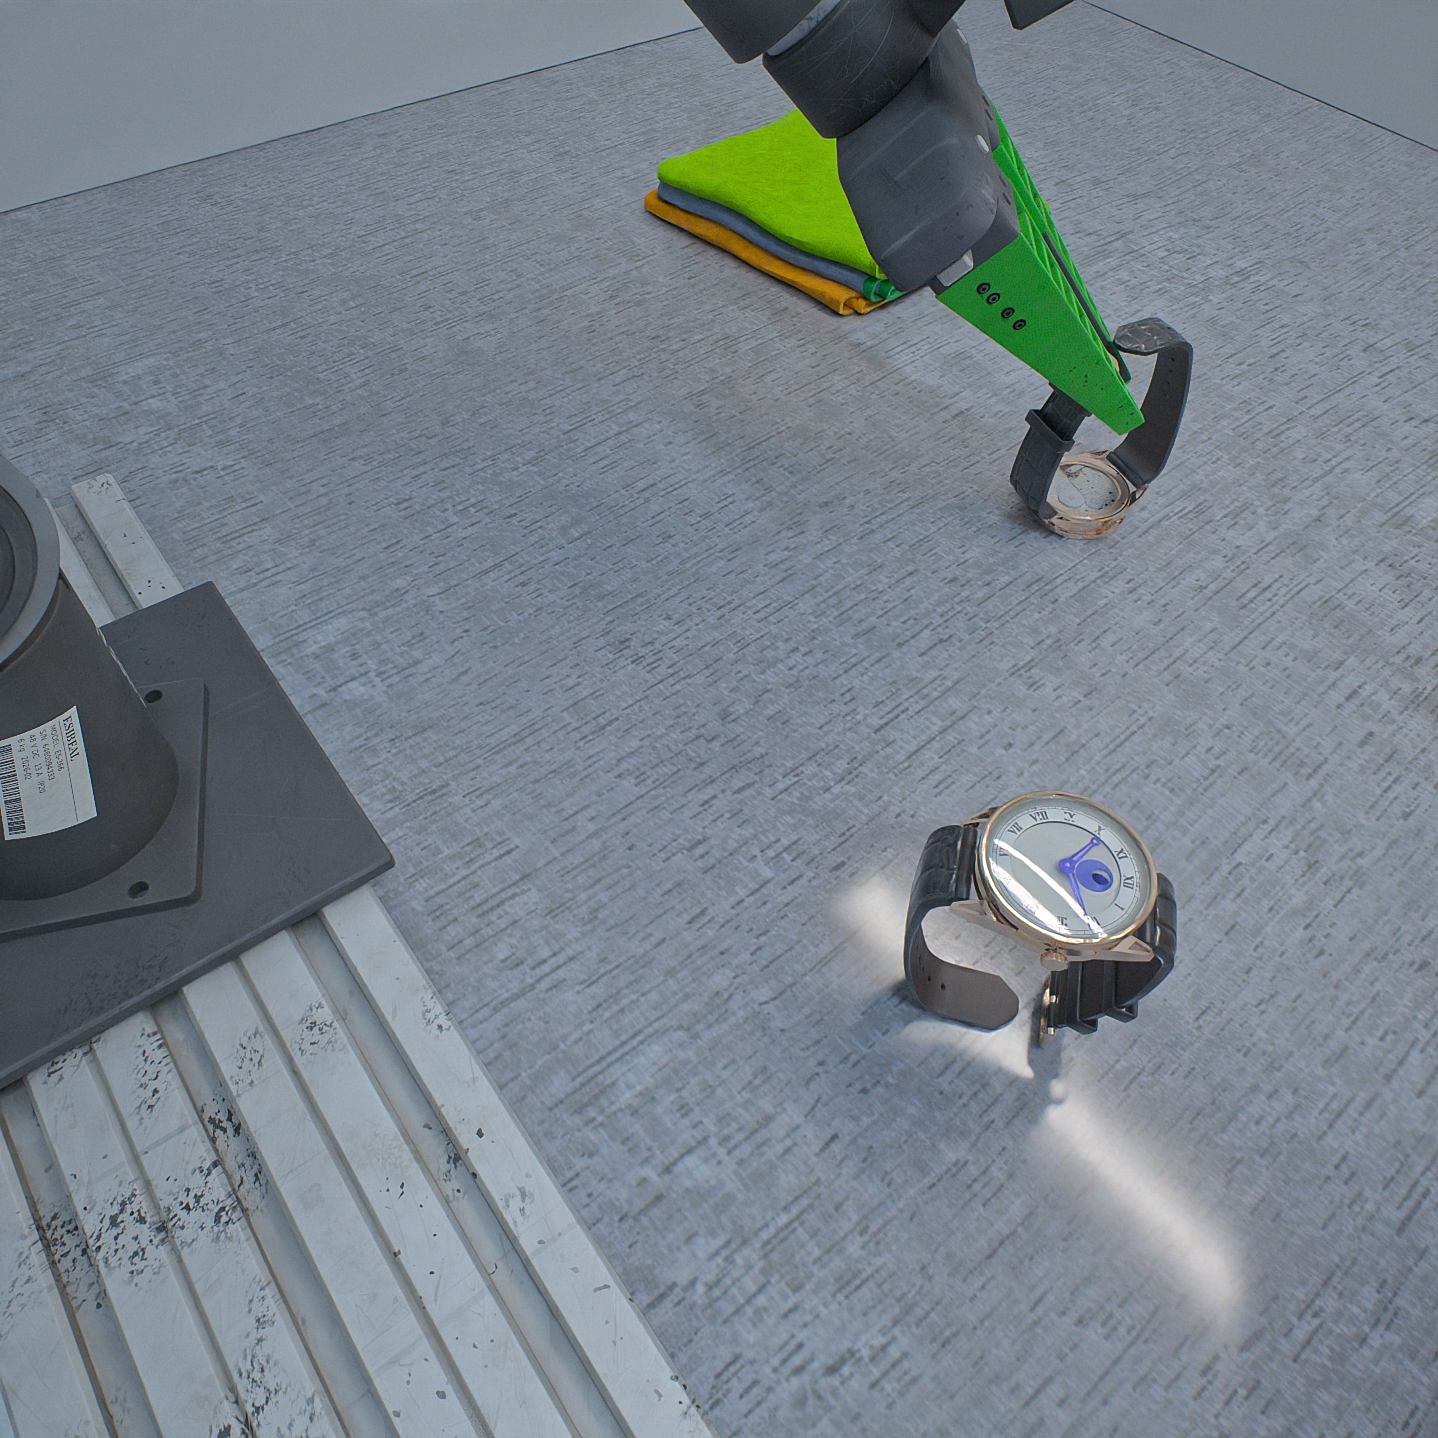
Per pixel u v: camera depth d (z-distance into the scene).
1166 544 0.471
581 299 0.576
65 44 0.582
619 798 0.381
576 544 0.460
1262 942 0.354
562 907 0.354
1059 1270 0.291
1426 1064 0.330
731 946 0.348
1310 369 0.556
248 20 0.627
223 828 0.315
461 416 0.512
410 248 0.603
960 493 0.488
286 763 0.330
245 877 0.306
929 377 0.542
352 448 0.495
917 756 0.396
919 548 0.465
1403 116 0.723
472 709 0.404
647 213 0.635
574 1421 0.239
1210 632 0.439
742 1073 0.322
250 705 0.343
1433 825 0.384
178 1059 0.286
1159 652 0.432
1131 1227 0.299
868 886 0.362
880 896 0.360
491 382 0.529
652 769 0.389
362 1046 0.290
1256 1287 0.290
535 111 0.714
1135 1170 0.308
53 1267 0.252
